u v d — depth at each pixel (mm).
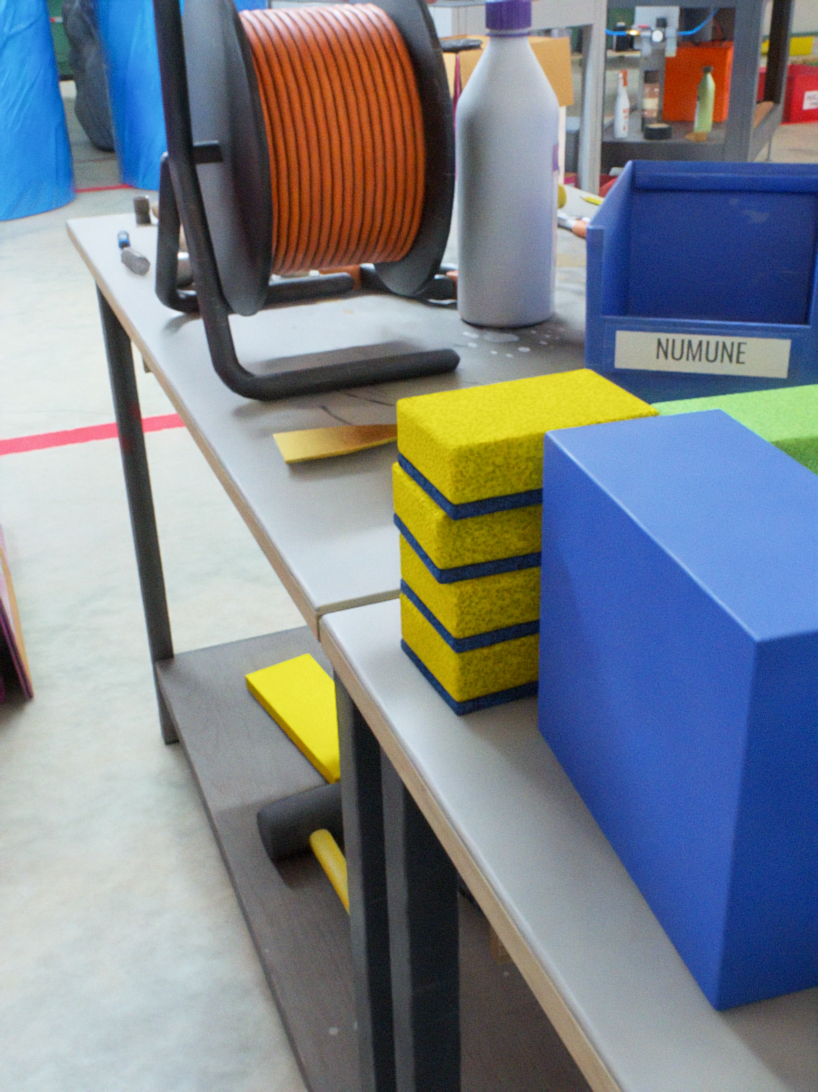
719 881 343
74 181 5251
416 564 506
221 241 925
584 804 447
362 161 828
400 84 827
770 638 303
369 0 898
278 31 822
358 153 824
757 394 570
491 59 904
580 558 413
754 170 915
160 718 1684
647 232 955
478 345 940
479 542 472
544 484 437
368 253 893
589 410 475
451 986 645
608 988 369
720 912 345
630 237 959
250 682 1542
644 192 943
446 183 829
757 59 4484
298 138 806
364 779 663
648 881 395
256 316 1028
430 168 849
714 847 343
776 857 337
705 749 339
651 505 372
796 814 332
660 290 972
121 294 1103
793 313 951
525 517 474
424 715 500
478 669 492
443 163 826
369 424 796
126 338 1435
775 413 548
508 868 418
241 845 1293
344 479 717
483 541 472
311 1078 1029
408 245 898
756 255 941
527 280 957
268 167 778
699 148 4681
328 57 815
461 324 991
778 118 5594
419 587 509
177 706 1530
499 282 956
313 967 1139
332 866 1214
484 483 455
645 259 965
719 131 4997
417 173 847
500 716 498
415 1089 669
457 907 622
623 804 407
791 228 926
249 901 1218
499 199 927
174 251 954
